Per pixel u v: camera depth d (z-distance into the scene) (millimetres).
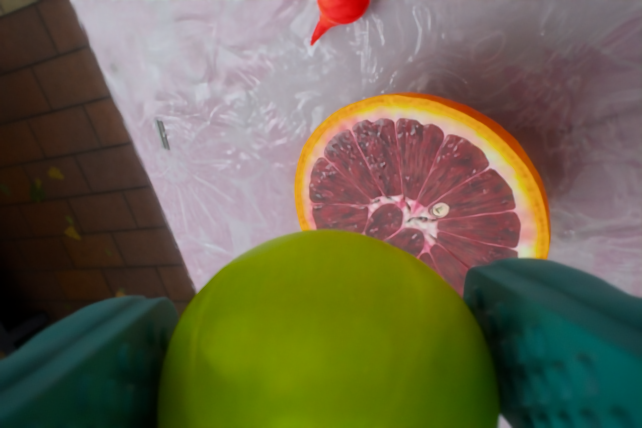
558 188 156
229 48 188
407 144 133
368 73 168
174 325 71
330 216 154
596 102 143
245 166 207
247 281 53
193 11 189
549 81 146
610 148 146
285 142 194
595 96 143
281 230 213
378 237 148
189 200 230
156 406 61
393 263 54
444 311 53
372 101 134
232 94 196
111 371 51
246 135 201
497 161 123
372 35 162
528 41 144
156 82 210
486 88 154
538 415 52
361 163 142
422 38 156
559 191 157
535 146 154
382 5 157
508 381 58
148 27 201
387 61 163
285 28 175
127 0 200
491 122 127
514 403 57
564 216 159
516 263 64
